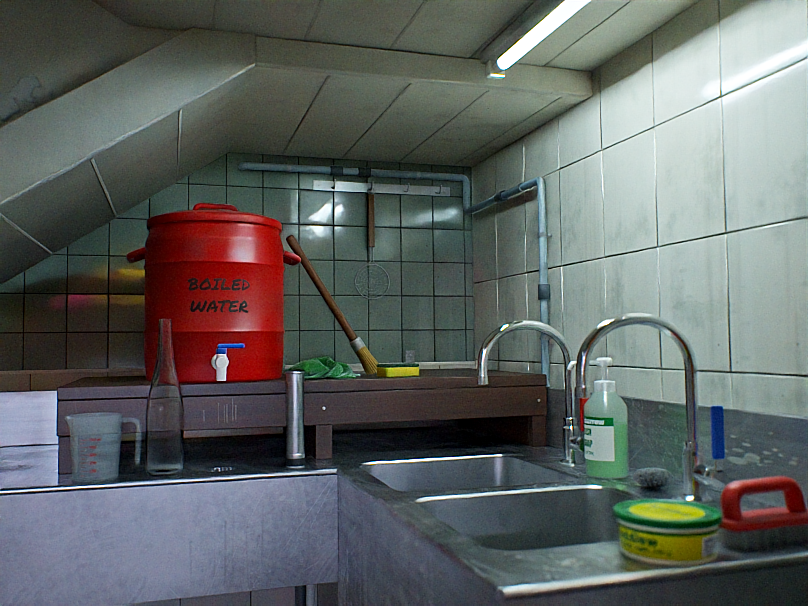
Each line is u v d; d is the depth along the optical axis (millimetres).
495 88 1757
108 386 1654
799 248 1220
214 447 2007
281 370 1890
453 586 960
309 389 1781
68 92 1473
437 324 2488
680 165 1506
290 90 1761
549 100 1857
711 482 1225
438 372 2161
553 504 1405
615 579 862
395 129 2095
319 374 1829
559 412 1908
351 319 2404
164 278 1753
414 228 2486
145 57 1518
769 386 1280
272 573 1574
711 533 928
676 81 1519
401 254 2465
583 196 1860
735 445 1314
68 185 1594
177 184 2270
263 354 1793
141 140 1611
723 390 1386
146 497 1510
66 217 1847
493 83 1741
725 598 908
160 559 1512
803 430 1173
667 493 1345
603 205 1778
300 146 2265
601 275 1781
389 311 2442
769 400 1279
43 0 1489
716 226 1406
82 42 1506
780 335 1257
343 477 1549
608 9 1486
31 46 1478
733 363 1361
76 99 1476
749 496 1281
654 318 1270
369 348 2416
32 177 1446
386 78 1682
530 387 1950
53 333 2149
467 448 1934
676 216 1517
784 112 1251
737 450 1309
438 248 2503
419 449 1926
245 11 1476
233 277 1751
